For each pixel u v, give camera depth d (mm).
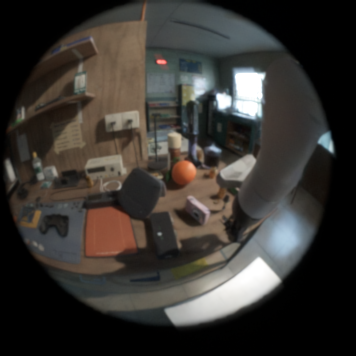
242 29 885
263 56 1466
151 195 392
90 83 513
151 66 2629
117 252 270
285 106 51
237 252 569
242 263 714
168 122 3408
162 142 1110
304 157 53
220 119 2961
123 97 615
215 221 383
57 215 328
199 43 2021
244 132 2801
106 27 344
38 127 468
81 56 383
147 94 2943
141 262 259
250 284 212
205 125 3793
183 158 821
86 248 257
